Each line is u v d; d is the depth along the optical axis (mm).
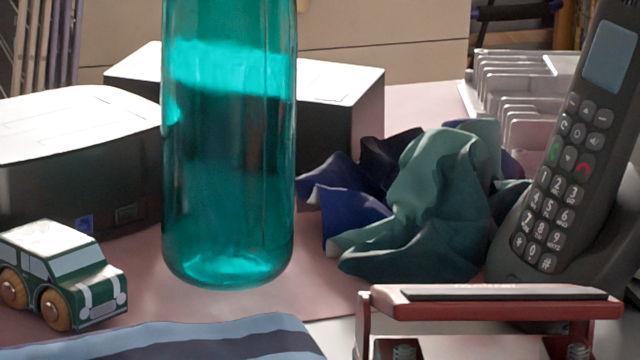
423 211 877
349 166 948
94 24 2722
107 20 2728
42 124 909
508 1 3542
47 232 813
